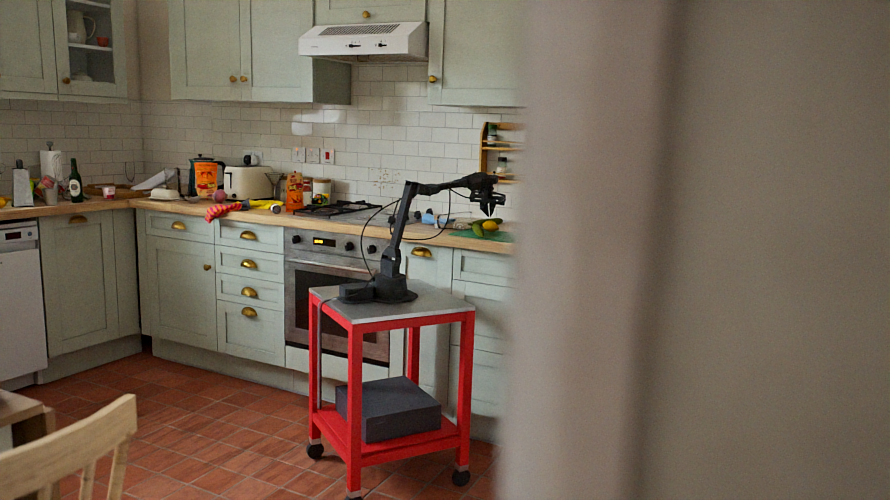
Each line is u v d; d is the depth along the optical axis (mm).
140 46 4294
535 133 200
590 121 186
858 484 189
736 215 192
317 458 2789
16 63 3338
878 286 179
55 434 1079
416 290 2684
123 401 1211
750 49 185
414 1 3023
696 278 200
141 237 3701
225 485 2562
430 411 2558
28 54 3385
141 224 3686
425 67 3403
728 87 188
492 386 2860
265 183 3782
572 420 202
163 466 2685
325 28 3206
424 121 3450
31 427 1494
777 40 181
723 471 205
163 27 4180
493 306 2802
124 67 3859
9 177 3680
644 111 186
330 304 2447
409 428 2528
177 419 3104
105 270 3613
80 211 3405
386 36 2956
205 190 3717
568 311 197
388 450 2438
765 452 198
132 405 1233
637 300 196
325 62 3410
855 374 185
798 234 186
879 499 187
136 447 2832
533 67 199
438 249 2871
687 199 198
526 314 210
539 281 204
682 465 210
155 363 3791
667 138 198
